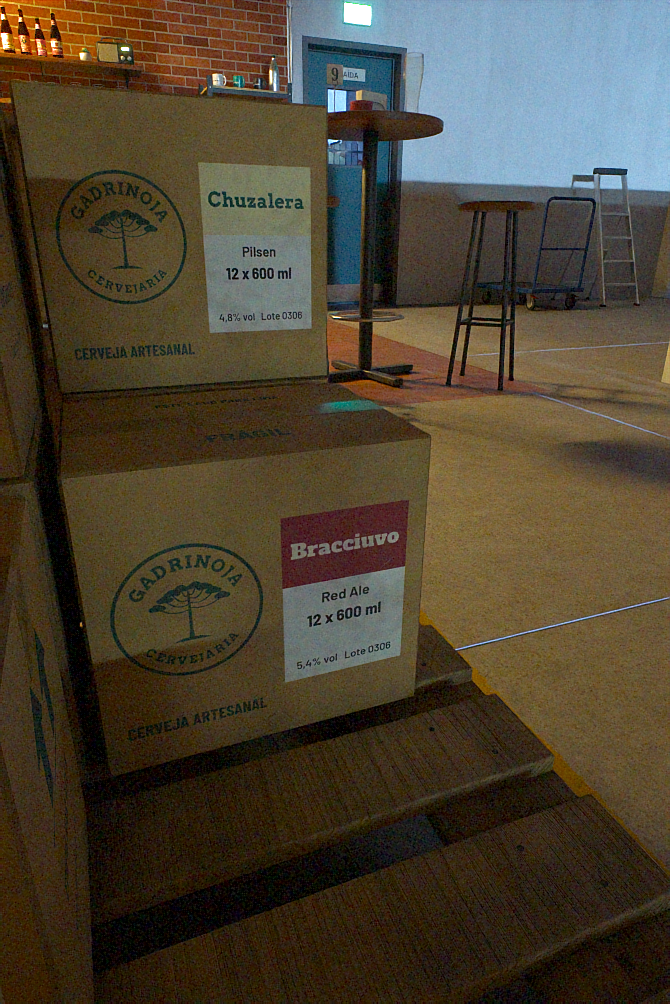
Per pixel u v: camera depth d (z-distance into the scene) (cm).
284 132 70.6
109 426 60.7
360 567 61.6
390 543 61.9
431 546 136.7
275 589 59.0
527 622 109.9
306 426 61.3
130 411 66.1
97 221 67.3
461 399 261.9
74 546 50.7
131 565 53.0
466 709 69.1
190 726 61.1
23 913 27.4
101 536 51.2
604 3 600.5
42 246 66.4
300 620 61.3
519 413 241.5
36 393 66.7
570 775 78.7
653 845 69.7
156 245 70.1
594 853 53.0
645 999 44.8
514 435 214.4
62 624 55.3
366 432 59.5
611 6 604.0
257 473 54.1
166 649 57.1
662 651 102.5
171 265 71.4
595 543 138.6
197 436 58.0
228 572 56.5
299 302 78.0
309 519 57.6
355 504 58.8
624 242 704.8
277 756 62.6
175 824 55.3
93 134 64.5
